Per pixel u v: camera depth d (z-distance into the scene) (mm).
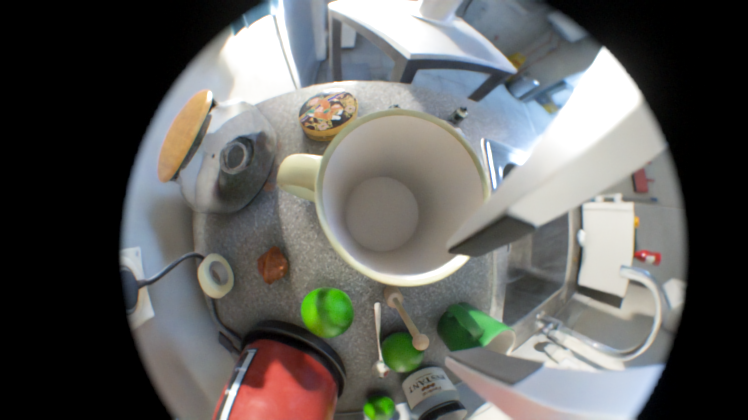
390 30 104
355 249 108
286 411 70
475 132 211
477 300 249
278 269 137
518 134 242
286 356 126
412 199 195
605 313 253
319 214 63
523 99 1289
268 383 83
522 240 502
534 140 262
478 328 146
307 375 125
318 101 121
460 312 160
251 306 152
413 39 119
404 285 78
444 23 109
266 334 143
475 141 213
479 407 201
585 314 320
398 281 78
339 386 184
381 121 71
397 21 97
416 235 186
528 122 1424
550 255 437
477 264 239
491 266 248
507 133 232
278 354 122
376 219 186
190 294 91
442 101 189
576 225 380
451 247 63
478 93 350
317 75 720
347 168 102
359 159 108
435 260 105
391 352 169
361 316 198
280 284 164
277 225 155
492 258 247
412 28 110
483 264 242
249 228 143
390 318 210
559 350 256
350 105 134
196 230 105
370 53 783
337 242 69
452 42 136
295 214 161
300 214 163
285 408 72
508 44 664
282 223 157
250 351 106
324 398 119
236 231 136
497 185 231
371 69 840
